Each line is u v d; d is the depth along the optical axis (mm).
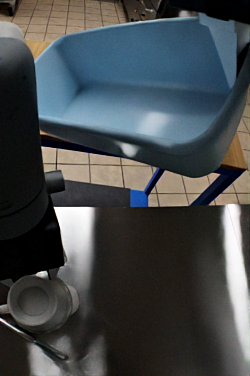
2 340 322
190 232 479
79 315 367
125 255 432
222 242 482
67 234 431
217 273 446
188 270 440
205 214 507
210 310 408
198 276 437
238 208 532
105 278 406
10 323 332
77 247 423
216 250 470
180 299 410
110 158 1658
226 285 437
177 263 443
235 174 592
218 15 103
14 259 222
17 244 207
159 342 366
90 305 379
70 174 1540
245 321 406
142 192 1401
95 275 405
